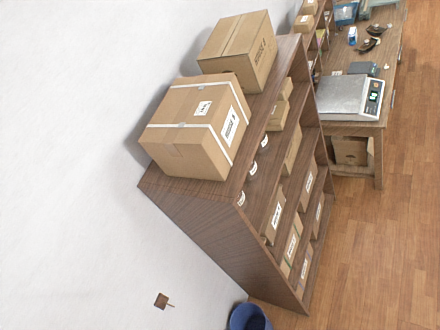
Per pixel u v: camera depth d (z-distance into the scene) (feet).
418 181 7.803
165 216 4.756
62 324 3.439
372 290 6.765
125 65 3.854
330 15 8.002
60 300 3.392
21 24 2.818
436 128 8.481
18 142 2.887
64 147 3.273
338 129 6.890
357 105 6.368
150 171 4.202
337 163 8.320
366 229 7.581
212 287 6.159
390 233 7.320
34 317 3.164
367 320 6.476
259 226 4.126
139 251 4.350
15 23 2.776
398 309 6.390
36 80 2.973
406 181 7.917
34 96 2.970
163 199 4.147
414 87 9.576
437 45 10.240
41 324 3.234
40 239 3.144
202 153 3.249
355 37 7.895
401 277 6.707
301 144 6.200
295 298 5.927
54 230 3.262
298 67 5.284
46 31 3.011
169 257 4.928
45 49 3.018
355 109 6.325
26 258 3.043
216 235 4.558
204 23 5.158
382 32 7.629
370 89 6.624
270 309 7.315
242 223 3.744
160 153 3.568
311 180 6.779
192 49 4.950
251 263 5.082
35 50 2.941
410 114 9.054
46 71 3.045
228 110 3.566
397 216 7.490
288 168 5.743
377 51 7.535
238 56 3.913
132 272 4.272
